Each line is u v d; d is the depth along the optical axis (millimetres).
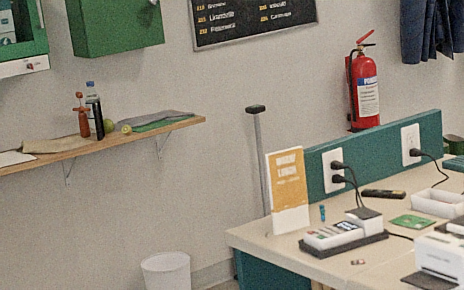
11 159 3509
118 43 3733
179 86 4115
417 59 4786
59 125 3798
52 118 3776
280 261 2158
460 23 4896
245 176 4415
